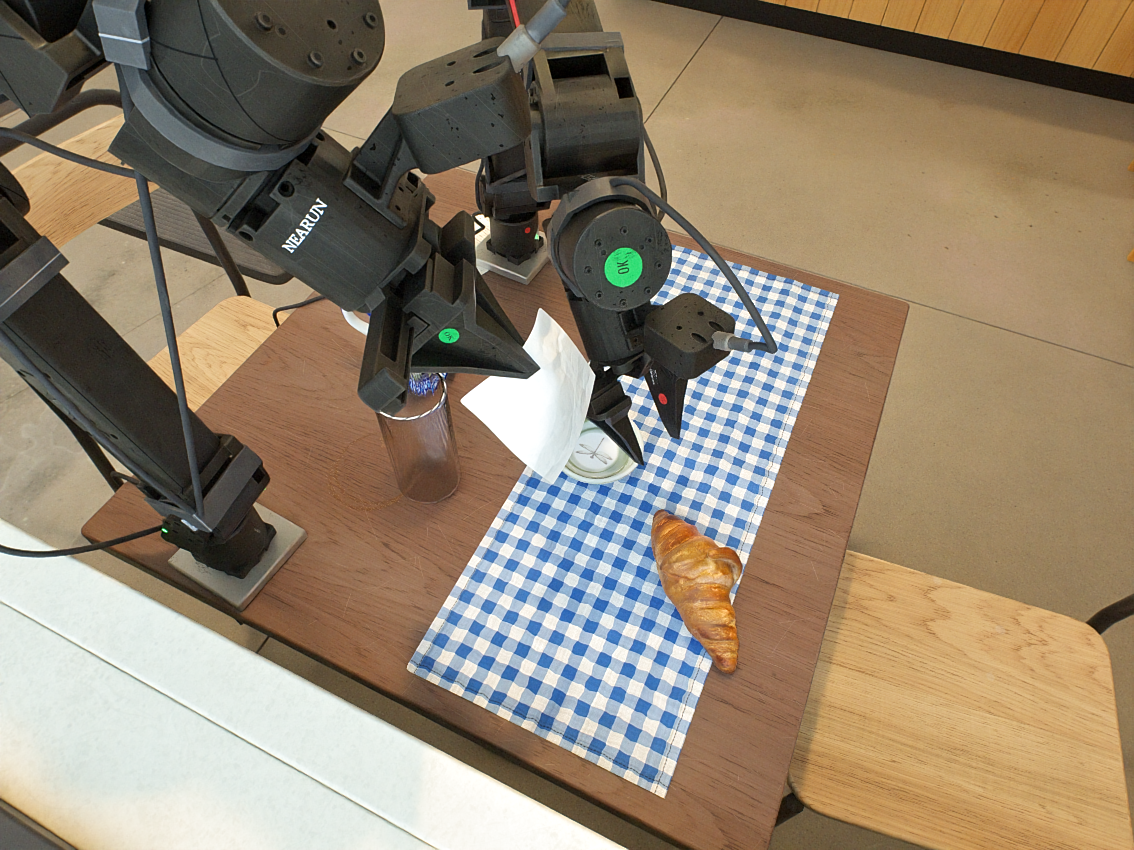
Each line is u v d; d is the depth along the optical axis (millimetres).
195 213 1214
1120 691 1361
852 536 1551
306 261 299
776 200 2246
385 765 466
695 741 601
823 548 708
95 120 2476
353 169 296
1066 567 1512
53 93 246
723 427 792
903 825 819
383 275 308
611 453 761
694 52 2795
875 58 2781
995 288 2018
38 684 494
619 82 485
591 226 426
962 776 850
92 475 1625
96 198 1086
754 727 608
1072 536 1556
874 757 862
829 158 2383
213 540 600
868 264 2073
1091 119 2538
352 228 296
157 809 450
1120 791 842
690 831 562
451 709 615
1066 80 2634
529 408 401
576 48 470
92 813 448
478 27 2900
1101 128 2504
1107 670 926
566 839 442
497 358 373
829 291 926
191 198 280
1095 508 1598
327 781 460
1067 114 2556
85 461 1647
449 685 624
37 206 1018
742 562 697
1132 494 1620
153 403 526
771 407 811
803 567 696
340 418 798
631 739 600
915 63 2760
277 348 859
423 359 352
